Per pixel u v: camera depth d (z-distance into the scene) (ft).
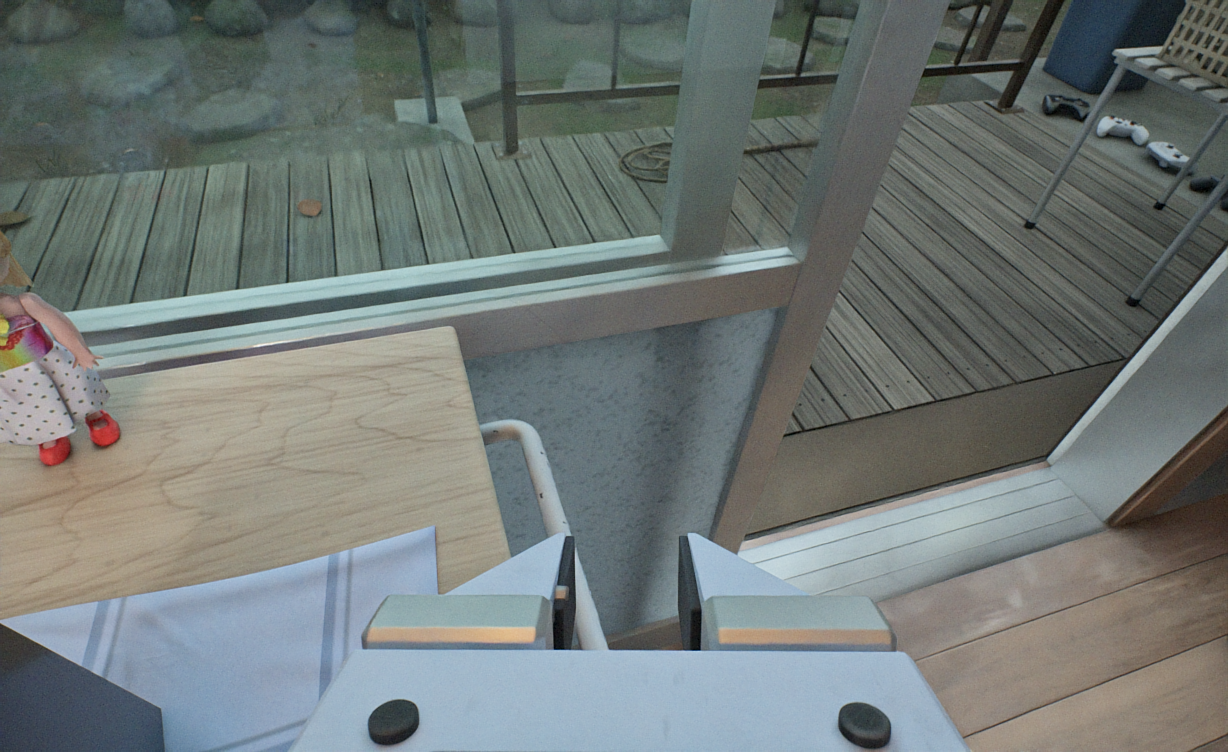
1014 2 15.420
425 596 0.371
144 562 0.811
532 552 0.460
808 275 1.612
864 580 3.394
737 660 0.307
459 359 1.095
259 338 1.284
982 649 3.191
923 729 0.266
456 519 0.881
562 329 1.488
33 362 0.815
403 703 0.274
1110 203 6.403
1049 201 6.353
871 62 1.254
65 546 0.819
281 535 0.848
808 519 3.650
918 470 3.924
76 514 0.851
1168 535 3.730
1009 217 6.091
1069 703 3.038
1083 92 8.478
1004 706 3.009
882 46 1.237
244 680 0.721
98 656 0.728
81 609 0.763
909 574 3.435
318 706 0.283
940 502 3.770
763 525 3.587
